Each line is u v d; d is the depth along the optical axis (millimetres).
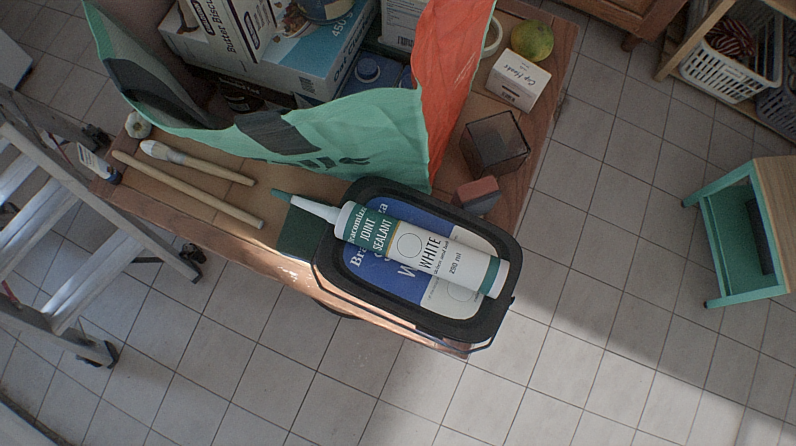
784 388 1419
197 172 782
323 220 733
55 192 996
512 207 778
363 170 642
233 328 1447
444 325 596
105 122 1617
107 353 1340
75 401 1365
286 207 770
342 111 404
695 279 1518
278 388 1405
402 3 531
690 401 1411
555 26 875
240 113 803
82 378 1385
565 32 872
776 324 1480
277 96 666
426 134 511
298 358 1430
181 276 1483
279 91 649
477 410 1402
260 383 1407
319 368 1424
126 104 1637
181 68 681
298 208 736
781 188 1163
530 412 1402
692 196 1508
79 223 1518
